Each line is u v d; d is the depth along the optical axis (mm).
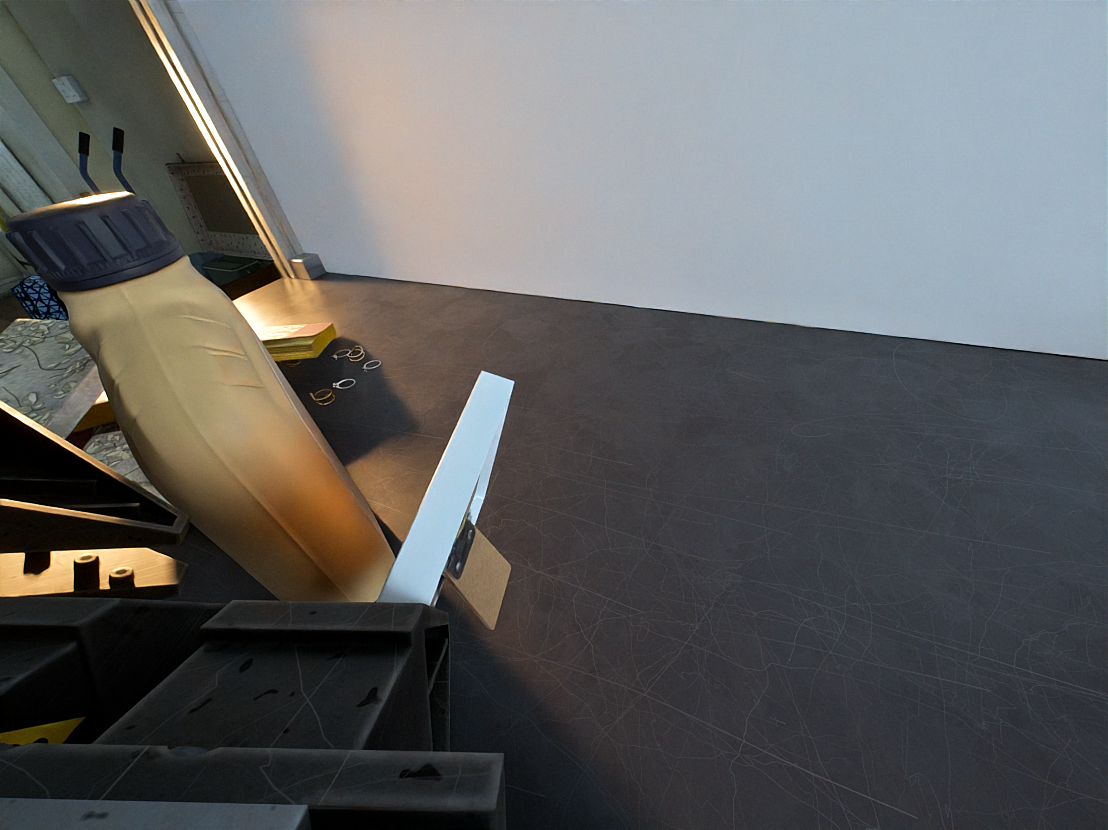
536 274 591
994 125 322
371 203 643
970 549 262
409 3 448
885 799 183
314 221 725
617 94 416
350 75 529
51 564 143
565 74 425
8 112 2332
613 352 477
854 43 327
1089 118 300
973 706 204
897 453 325
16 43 2323
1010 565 252
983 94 315
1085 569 246
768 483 317
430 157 551
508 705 225
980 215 356
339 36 504
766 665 226
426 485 353
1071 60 289
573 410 407
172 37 574
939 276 394
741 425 366
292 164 665
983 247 368
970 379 379
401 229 649
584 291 574
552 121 458
